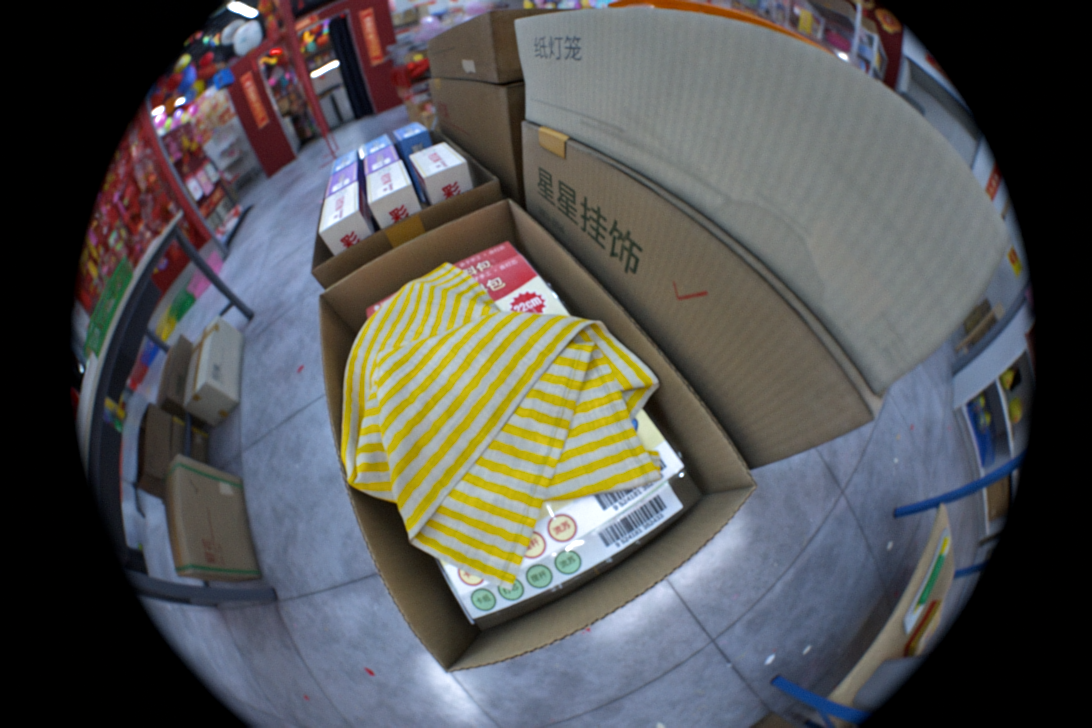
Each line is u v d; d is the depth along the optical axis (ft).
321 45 7.192
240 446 2.265
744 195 0.383
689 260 0.562
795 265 0.362
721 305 0.538
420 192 1.756
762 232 0.392
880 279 0.225
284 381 2.727
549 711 1.123
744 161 0.342
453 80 1.075
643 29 0.292
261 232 5.141
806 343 0.379
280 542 1.763
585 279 0.926
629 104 0.460
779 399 0.483
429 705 1.072
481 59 0.757
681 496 0.872
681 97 0.355
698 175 0.443
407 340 0.928
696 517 0.704
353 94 8.728
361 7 4.463
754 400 0.554
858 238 0.235
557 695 1.227
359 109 9.640
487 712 1.095
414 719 0.924
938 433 1.690
